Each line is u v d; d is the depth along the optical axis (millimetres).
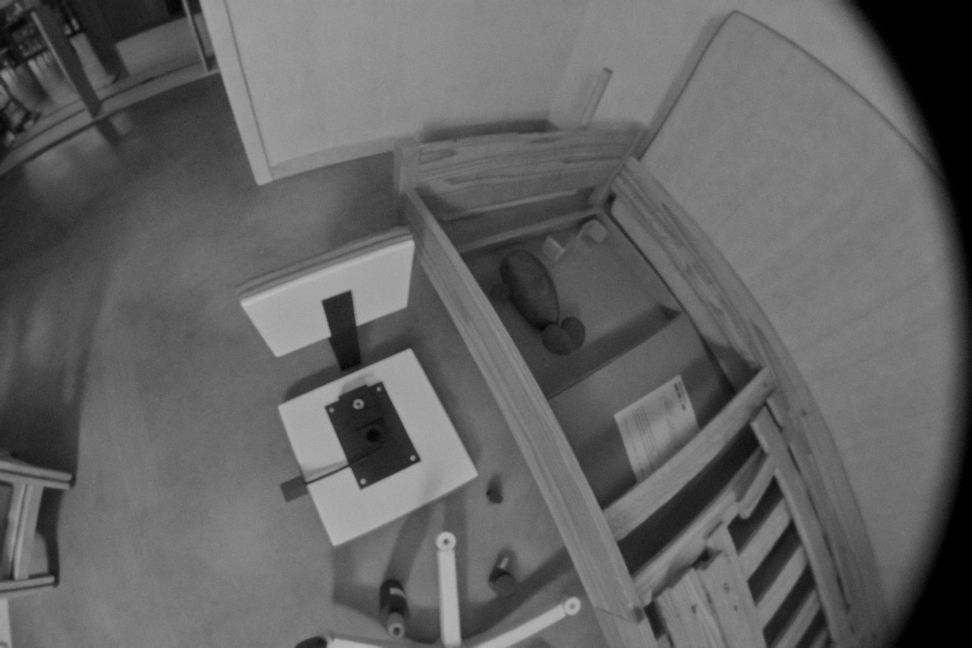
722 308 722
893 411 316
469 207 864
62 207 1088
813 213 424
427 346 831
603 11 741
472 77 981
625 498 514
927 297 217
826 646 310
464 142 670
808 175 404
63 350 803
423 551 640
